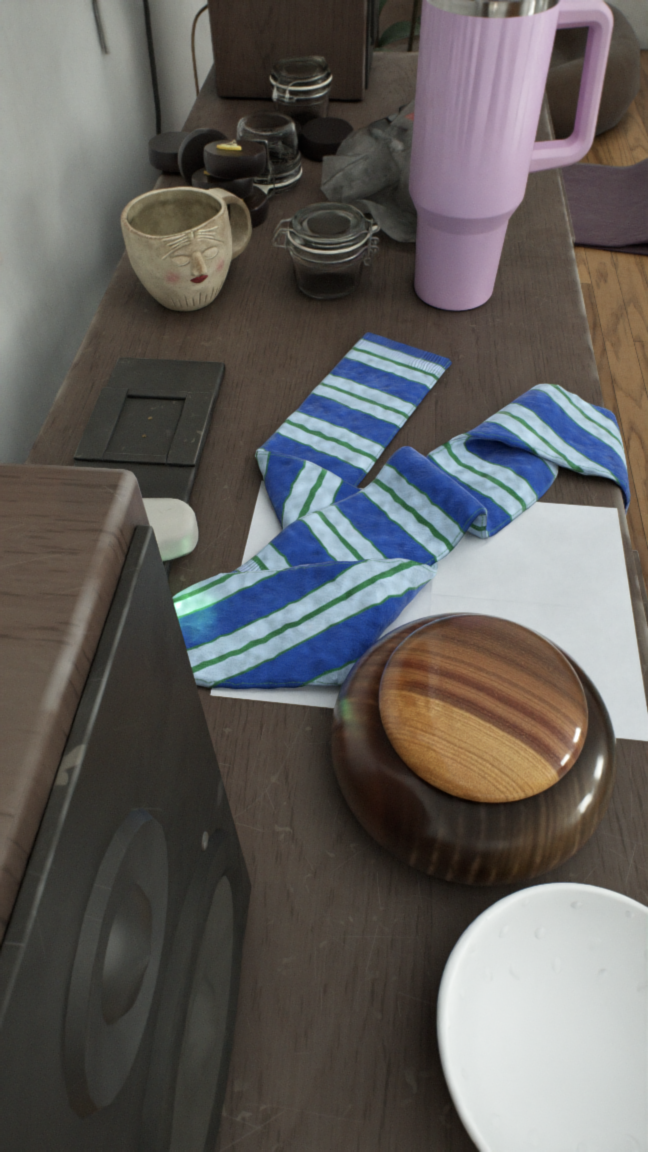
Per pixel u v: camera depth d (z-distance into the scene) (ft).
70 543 0.519
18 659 0.463
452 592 1.650
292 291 2.360
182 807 0.721
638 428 4.473
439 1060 1.131
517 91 1.796
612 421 1.956
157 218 2.280
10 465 0.567
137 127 3.302
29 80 2.334
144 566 0.552
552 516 1.778
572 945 1.183
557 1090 1.095
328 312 2.290
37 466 0.566
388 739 1.232
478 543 1.733
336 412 1.983
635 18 7.812
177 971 0.705
